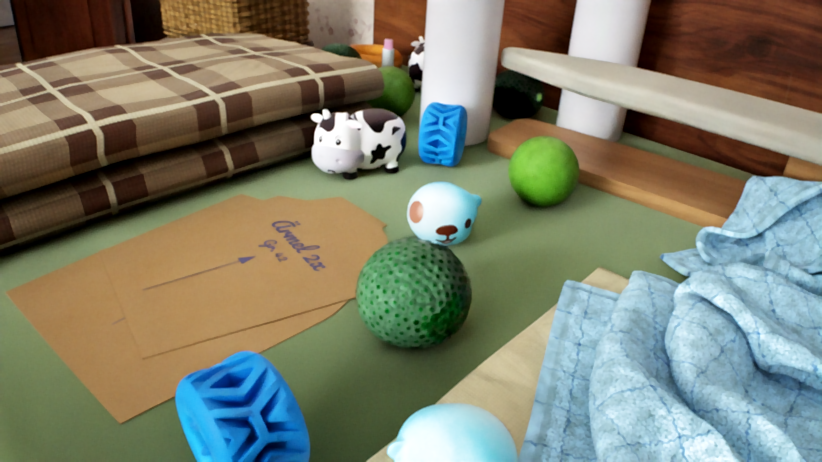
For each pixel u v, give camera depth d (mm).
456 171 594
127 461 272
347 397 321
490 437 243
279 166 580
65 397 303
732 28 635
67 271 402
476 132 649
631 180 565
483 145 662
